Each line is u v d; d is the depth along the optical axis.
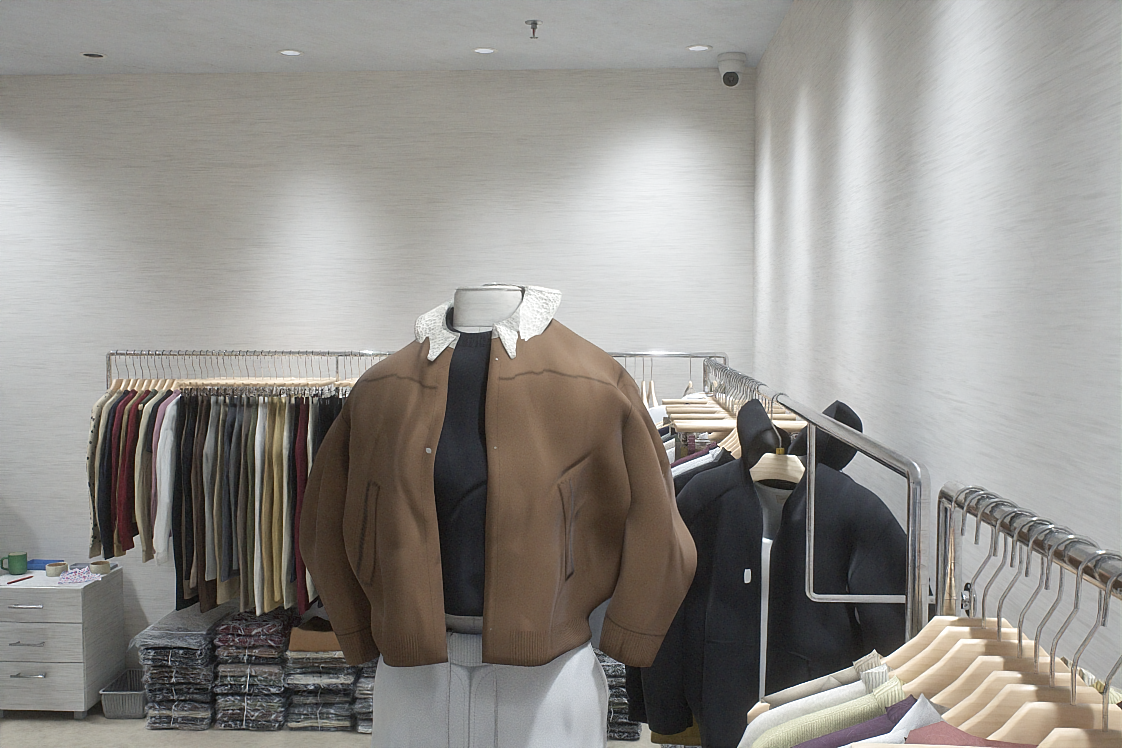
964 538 1.870
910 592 1.181
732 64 4.418
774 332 4.103
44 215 4.883
